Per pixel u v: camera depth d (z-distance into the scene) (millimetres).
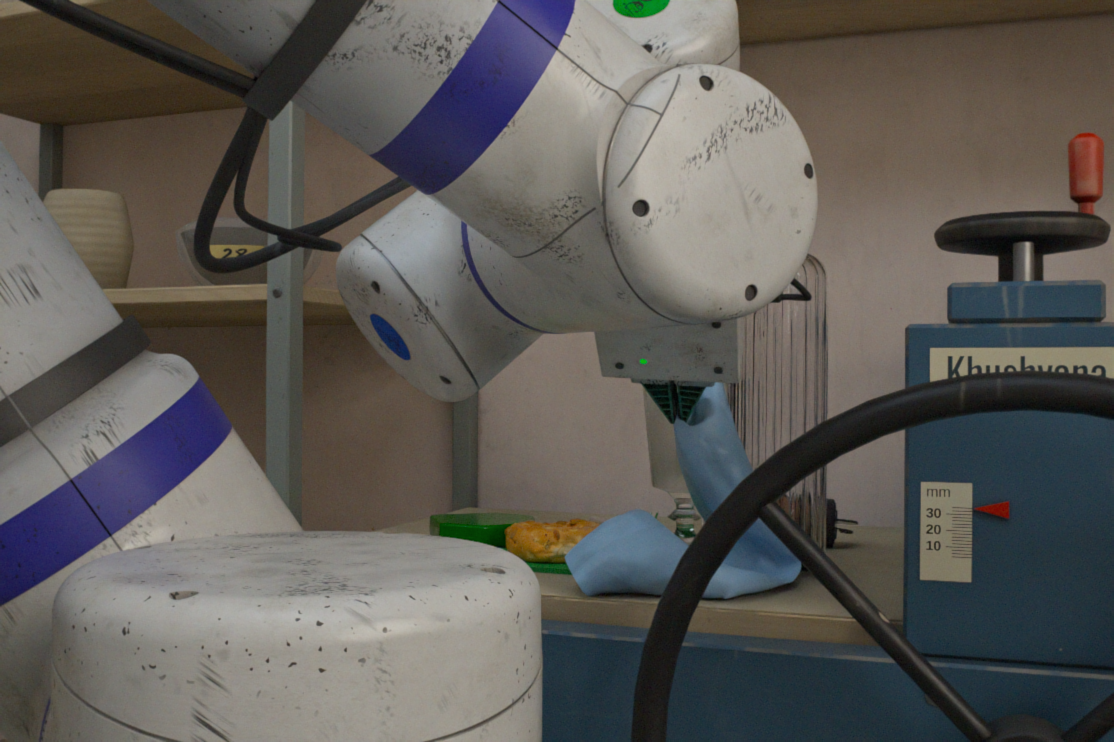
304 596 307
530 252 439
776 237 431
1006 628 667
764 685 705
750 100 425
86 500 429
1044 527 661
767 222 429
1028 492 664
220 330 1552
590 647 745
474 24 383
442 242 534
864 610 630
